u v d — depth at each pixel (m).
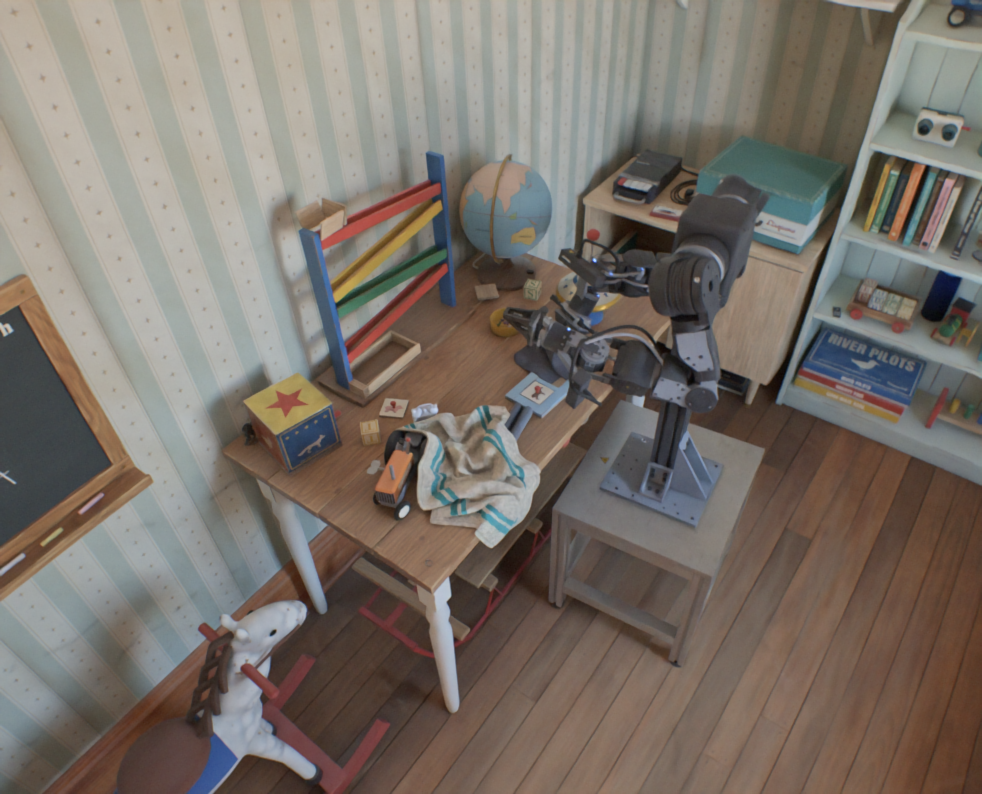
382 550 1.428
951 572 2.159
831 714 1.884
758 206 1.411
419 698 1.969
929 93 2.028
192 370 1.499
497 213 1.822
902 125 2.037
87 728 1.665
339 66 1.486
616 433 1.983
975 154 1.905
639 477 1.858
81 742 1.666
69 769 1.661
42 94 1.051
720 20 2.313
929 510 2.324
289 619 1.494
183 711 1.908
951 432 2.443
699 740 1.858
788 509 2.355
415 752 1.869
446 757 1.857
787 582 2.168
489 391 1.738
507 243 1.870
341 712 1.951
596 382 1.744
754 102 2.407
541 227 1.879
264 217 1.488
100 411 1.339
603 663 2.015
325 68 1.460
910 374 2.463
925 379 2.565
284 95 1.407
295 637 2.112
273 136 1.426
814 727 1.863
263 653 1.470
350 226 1.514
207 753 1.418
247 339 1.585
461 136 1.901
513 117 2.057
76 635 1.530
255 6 1.276
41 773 1.598
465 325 1.924
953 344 2.245
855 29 2.088
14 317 1.145
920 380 2.579
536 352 1.822
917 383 2.431
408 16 1.581
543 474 2.321
